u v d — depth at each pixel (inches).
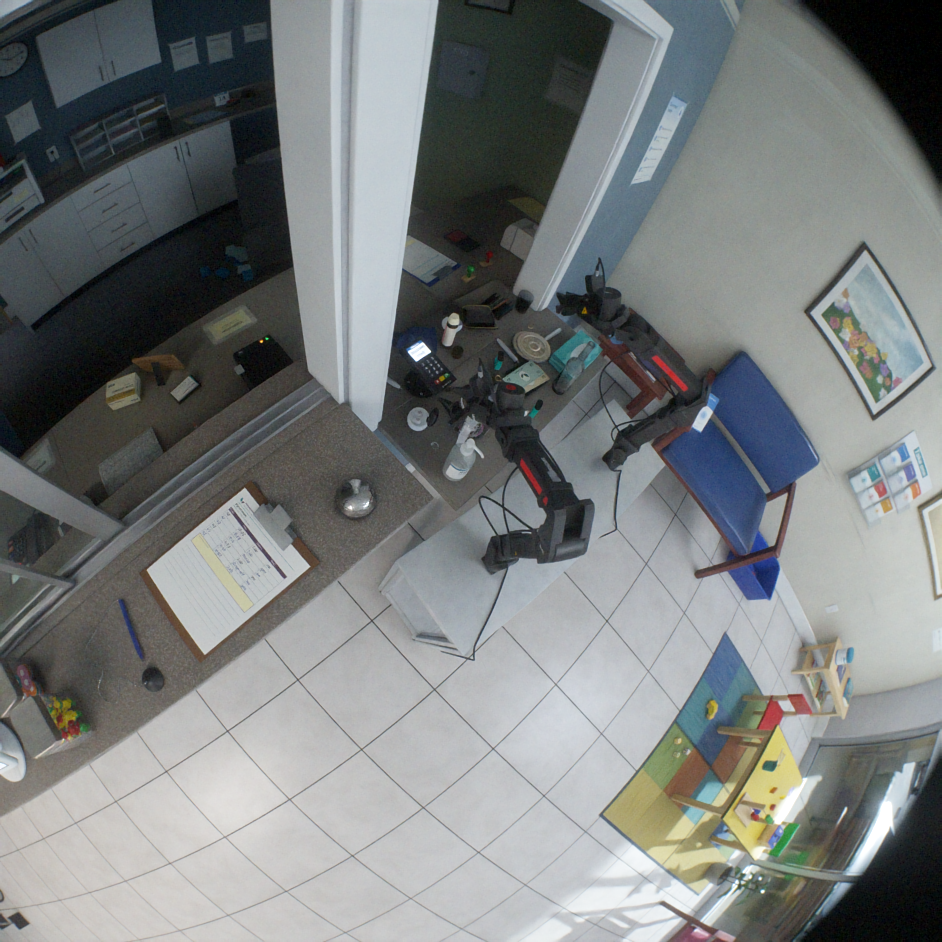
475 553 39.93
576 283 58.57
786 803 28.44
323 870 46.46
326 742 57.58
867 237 16.06
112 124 64.80
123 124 71.32
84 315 91.51
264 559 29.54
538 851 48.05
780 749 35.81
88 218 76.27
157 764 52.48
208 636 26.92
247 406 34.79
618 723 58.95
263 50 76.66
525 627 66.87
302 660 63.11
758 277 43.22
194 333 52.63
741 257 44.11
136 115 65.89
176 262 99.86
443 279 59.12
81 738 22.16
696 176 41.21
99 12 28.31
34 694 21.98
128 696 24.43
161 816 47.80
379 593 68.42
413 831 50.93
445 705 61.07
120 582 28.00
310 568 29.54
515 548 31.65
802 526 56.59
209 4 49.71
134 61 49.97
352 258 20.72
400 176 17.28
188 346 51.67
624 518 76.01
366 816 52.05
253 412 34.58
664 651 64.62
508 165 72.88
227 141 86.84
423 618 61.53
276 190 71.95
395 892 44.65
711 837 41.85
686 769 52.62
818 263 29.49
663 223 54.18
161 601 27.64
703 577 68.58
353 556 30.24
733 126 27.29
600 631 66.60
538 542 26.30
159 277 97.22
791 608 65.26
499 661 64.36
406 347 43.60
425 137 82.97
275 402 35.07
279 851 47.67
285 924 39.24
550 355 50.87
